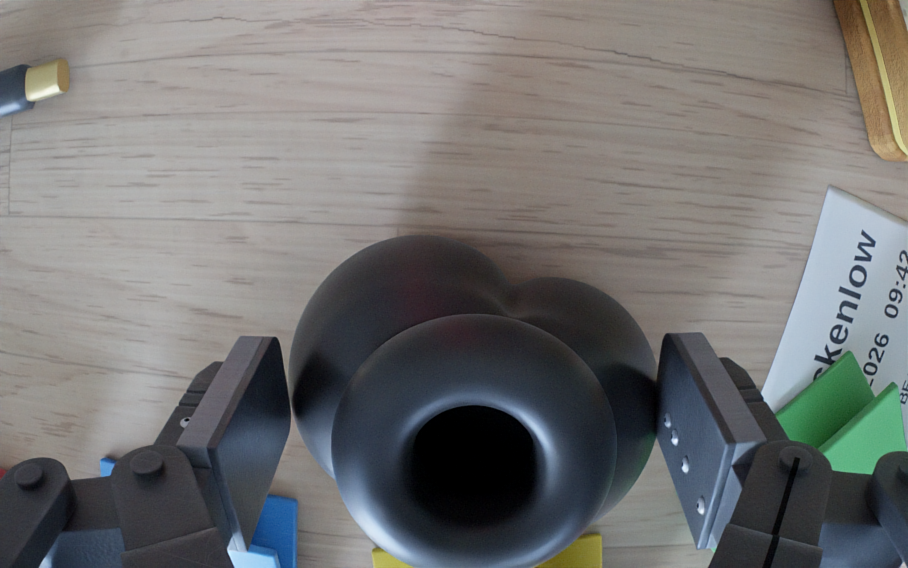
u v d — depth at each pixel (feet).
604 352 0.389
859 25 0.450
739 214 0.511
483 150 0.512
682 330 0.525
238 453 0.319
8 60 0.511
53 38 0.508
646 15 0.493
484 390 0.320
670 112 0.503
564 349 0.334
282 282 0.530
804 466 0.251
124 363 0.545
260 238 0.526
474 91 0.506
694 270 0.519
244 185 0.521
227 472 0.301
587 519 0.333
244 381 0.343
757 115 0.500
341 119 0.512
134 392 0.548
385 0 0.498
